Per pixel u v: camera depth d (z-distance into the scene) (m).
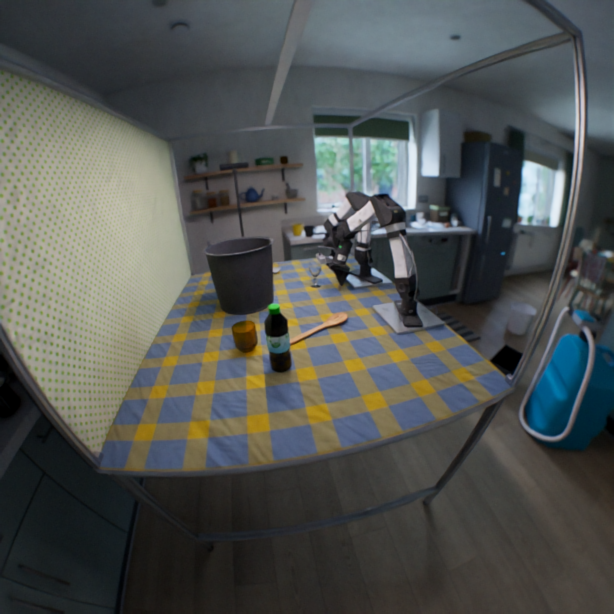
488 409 0.591
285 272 1.454
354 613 0.541
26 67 0.217
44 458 0.493
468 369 0.617
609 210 2.710
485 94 1.948
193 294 1.270
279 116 2.036
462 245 2.414
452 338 0.757
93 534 0.548
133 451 0.463
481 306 2.547
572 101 1.300
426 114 2.048
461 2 0.693
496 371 0.587
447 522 0.806
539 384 1.135
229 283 0.954
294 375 0.686
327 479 1.130
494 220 2.112
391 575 0.657
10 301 0.287
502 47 0.992
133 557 0.717
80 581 0.380
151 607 0.528
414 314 0.874
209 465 0.446
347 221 0.990
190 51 1.324
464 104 2.113
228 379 0.686
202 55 1.423
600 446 0.783
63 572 0.346
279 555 0.794
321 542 0.838
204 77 1.749
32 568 0.264
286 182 2.200
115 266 0.675
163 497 1.031
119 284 0.692
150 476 0.450
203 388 0.656
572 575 0.339
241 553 0.802
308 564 0.751
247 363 0.747
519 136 2.179
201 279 1.471
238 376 0.696
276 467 0.479
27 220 0.327
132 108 1.743
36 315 0.349
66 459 0.584
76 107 0.422
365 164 2.509
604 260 1.433
